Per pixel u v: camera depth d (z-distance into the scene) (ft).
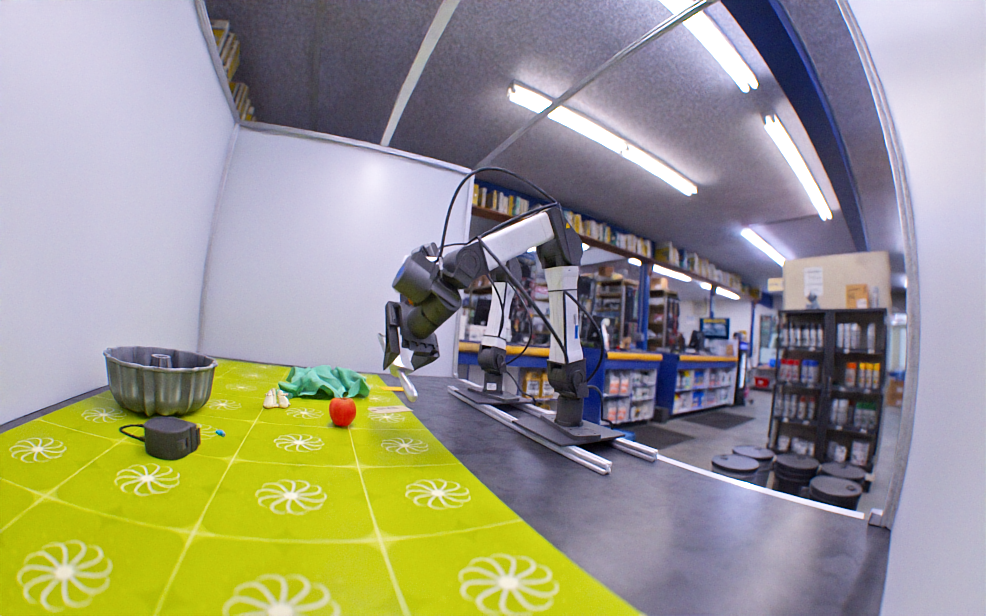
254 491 1.127
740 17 3.435
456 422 2.832
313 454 1.666
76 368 1.197
